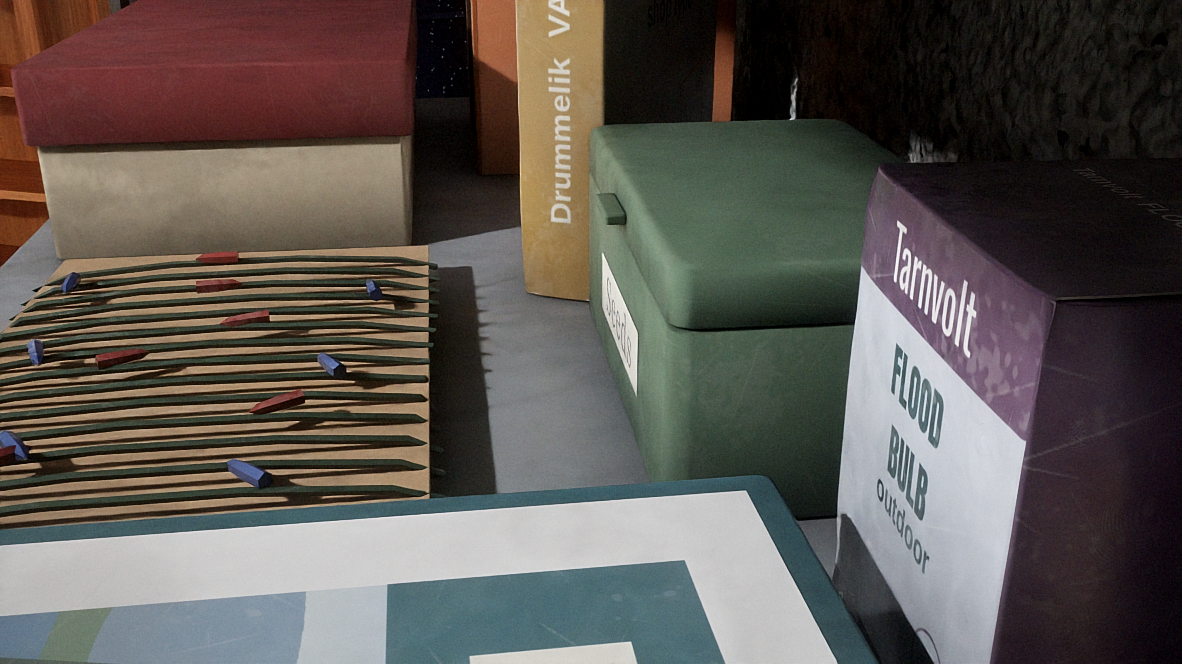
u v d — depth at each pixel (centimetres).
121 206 62.2
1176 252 22.3
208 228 63.2
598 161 49.8
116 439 40.6
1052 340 20.3
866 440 29.5
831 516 39.0
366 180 63.3
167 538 27.8
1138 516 21.6
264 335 49.3
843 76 71.4
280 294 51.6
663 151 48.0
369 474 38.4
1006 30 51.0
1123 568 22.0
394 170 63.3
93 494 37.2
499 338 53.1
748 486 30.1
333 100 61.0
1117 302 20.1
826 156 47.3
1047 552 21.8
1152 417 20.8
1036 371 20.6
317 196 63.3
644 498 29.5
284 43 65.7
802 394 36.8
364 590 25.9
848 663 23.6
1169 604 22.5
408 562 26.9
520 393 47.7
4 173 263.5
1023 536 21.7
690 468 37.3
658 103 61.1
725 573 26.5
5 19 261.7
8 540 27.8
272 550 27.3
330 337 47.3
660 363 37.3
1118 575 22.1
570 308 56.5
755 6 89.7
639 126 52.3
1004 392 21.6
